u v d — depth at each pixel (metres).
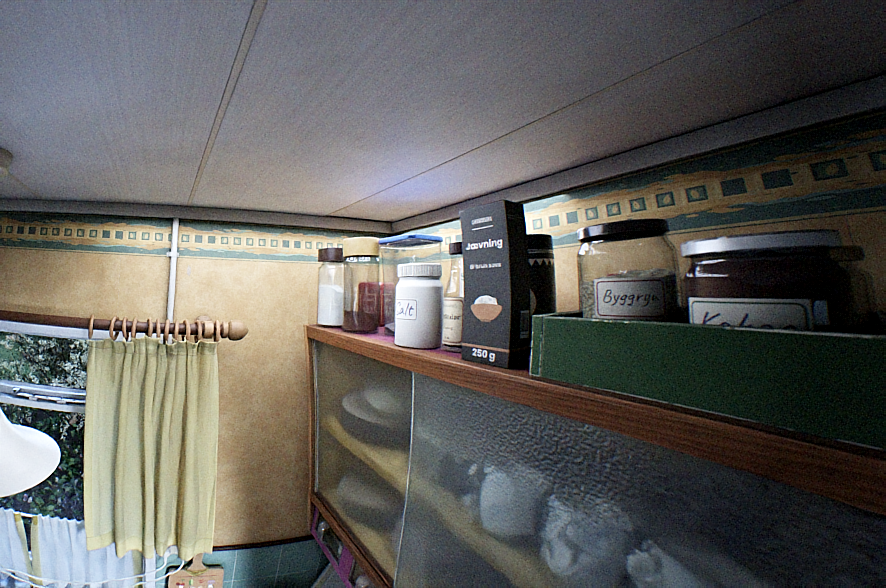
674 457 0.086
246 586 0.721
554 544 0.146
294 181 0.608
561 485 0.156
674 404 0.092
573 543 0.131
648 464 0.099
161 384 0.708
